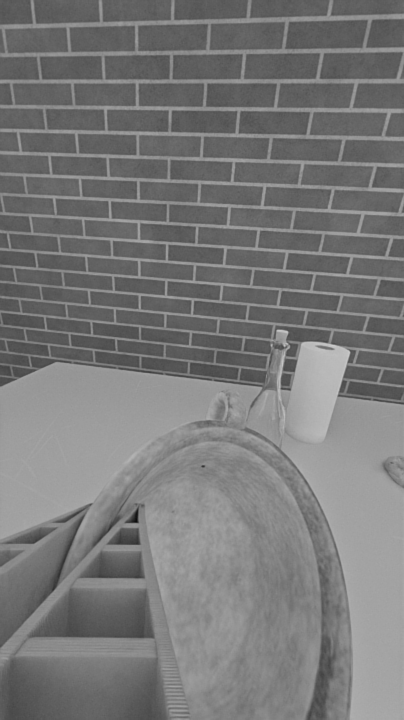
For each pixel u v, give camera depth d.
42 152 0.853
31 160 0.866
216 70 0.721
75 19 0.727
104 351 1.073
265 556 0.124
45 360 1.130
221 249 0.877
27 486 0.400
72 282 0.991
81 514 0.079
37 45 0.759
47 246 0.957
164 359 1.047
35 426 0.551
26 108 0.817
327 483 0.457
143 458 0.085
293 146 0.755
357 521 0.387
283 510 0.121
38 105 0.809
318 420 0.546
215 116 0.756
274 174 0.784
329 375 0.509
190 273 0.918
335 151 0.745
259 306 0.923
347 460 0.524
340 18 0.654
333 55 0.678
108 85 0.767
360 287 0.856
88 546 0.067
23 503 0.371
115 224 0.897
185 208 0.850
